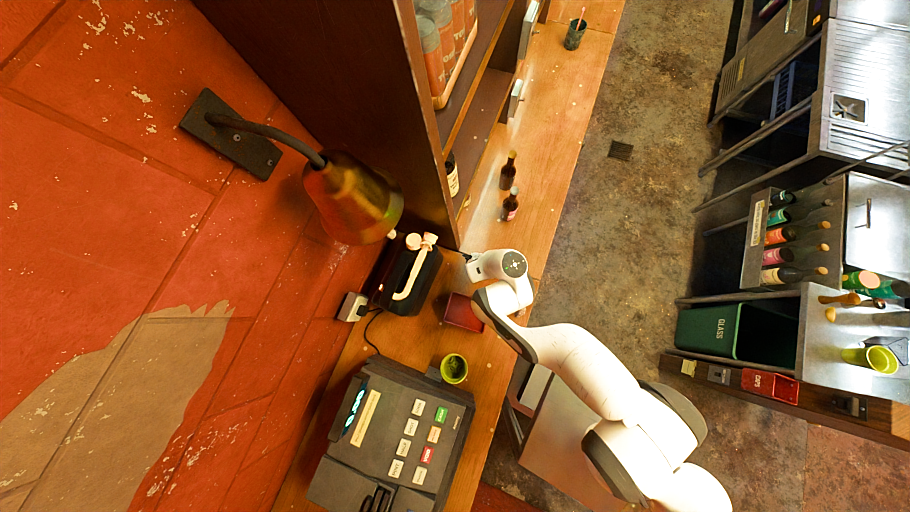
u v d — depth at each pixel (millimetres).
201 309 449
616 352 1800
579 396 498
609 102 2295
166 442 469
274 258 562
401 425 787
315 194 373
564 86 1268
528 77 1294
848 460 1579
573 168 1159
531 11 779
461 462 909
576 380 495
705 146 2139
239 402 604
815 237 1228
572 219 2053
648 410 463
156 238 358
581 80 1271
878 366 966
